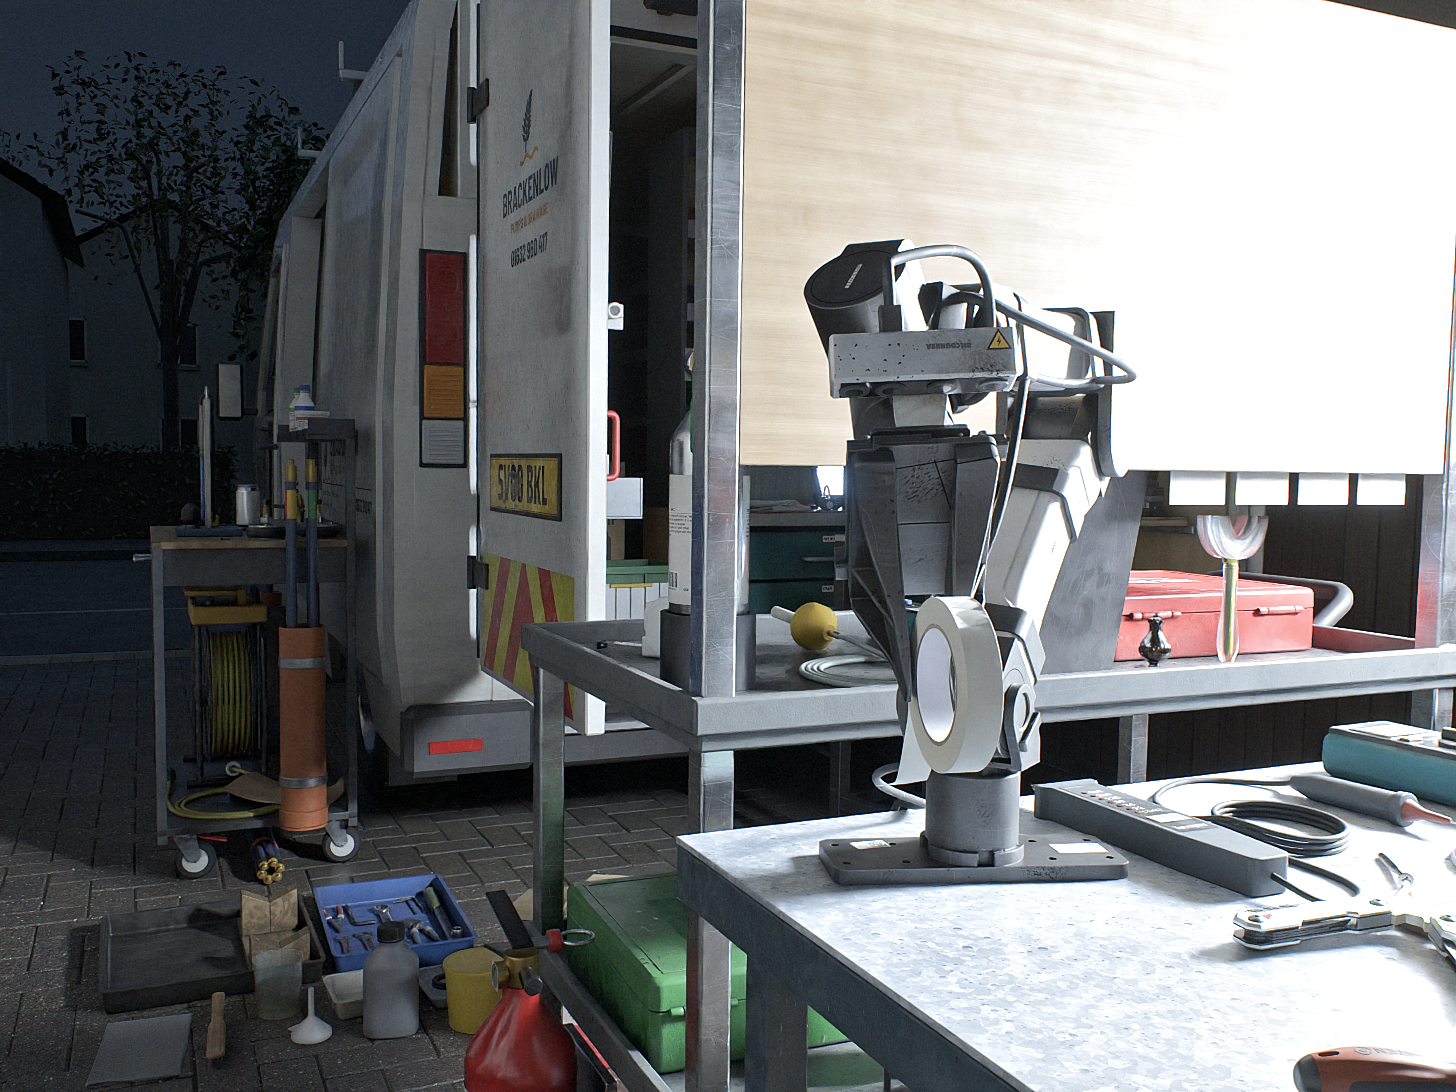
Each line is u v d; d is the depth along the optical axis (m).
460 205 3.101
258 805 3.407
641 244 6.145
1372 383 1.319
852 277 0.688
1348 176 1.284
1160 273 1.194
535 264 2.620
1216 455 1.238
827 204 1.047
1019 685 0.827
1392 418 1.334
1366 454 1.322
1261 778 1.137
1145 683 1.201
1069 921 0.772
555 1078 1.207
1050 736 4.617
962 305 0.732
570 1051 1.230
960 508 0.638
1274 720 3.702
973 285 0.763
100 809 3.905
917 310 0.693
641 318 6.171
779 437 1.043
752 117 1.014
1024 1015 0.639
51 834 3.630
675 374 3.952
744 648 1.199
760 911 0.809
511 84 2.764
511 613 2.807
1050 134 1.132
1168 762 4.084
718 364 1.012
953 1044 0.618
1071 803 0.968
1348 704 3.469
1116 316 0.946
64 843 3.550
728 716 1.024
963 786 0.843
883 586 0.641
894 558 0.642
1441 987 0.681
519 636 2.750
